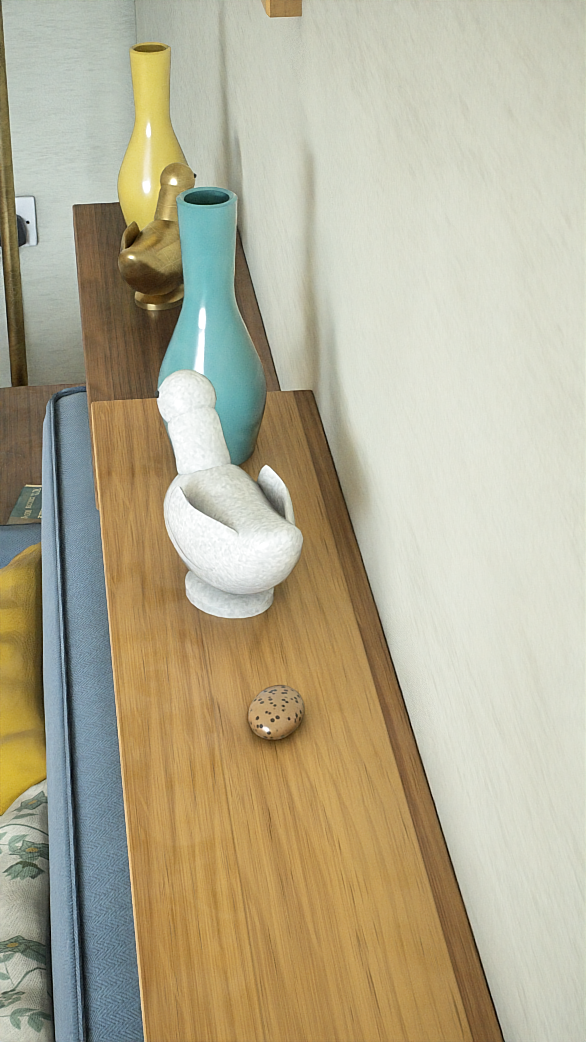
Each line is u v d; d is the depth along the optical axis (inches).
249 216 64.22
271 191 57.25
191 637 40.94
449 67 30.83
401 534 38.18
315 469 46.94
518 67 26.31
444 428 33.13
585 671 24.80
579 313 24.01
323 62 44.83
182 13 89.36
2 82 114.81
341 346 44.81
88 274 65.13
